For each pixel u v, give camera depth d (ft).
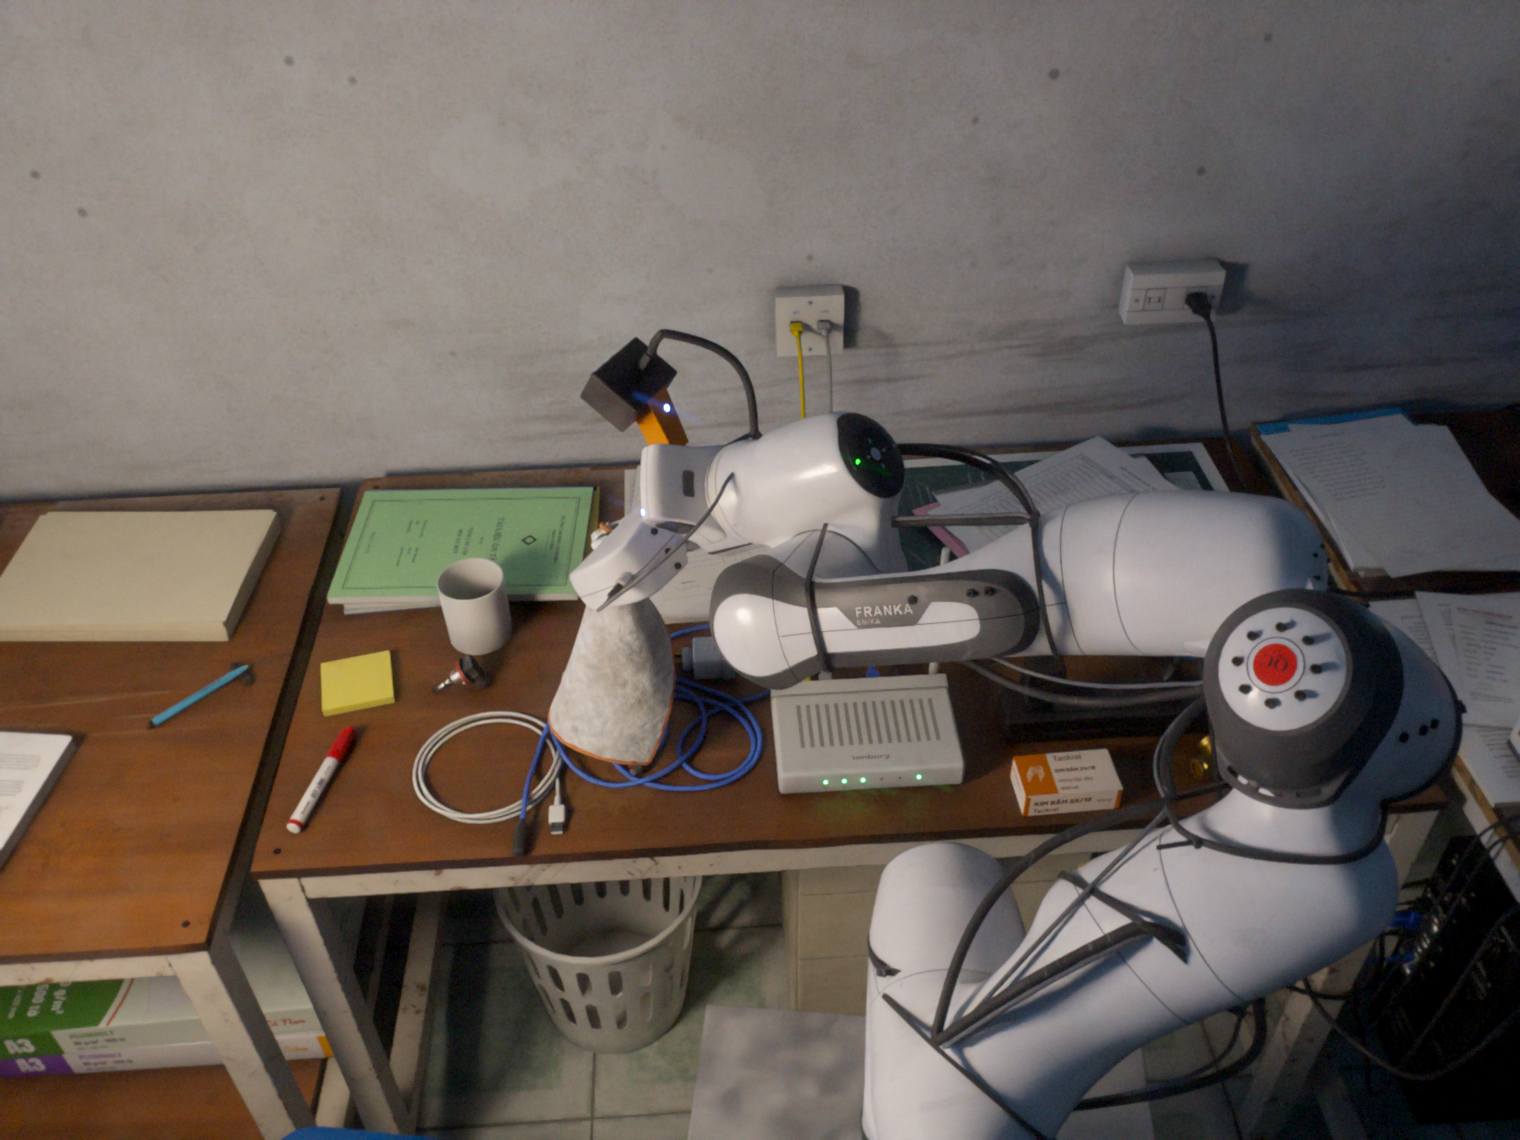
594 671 4.142
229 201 5.142
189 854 4.260
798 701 4.578
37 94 4.835
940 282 5.554
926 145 5.161
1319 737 2.261
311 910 4.378
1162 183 5.323
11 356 5.522
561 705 4.271
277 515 5.506
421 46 4.805
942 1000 2.651
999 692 4.599
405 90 4.904
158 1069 5.522
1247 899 2.410
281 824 4.348
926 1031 2.694
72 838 4.318
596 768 4.511
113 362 5.568
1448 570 5.074
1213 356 5.414
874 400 5.919
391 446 5.926
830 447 3.176
